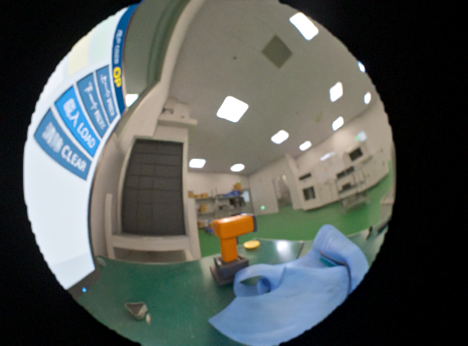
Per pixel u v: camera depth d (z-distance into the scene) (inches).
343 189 30.09
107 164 11.07
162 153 19.40
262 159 197.00
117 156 14.49
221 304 2.36
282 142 137.22
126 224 11.39
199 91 62.52
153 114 37.16
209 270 7.18
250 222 7.75
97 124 2.27
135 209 13.26
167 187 17.45
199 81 53.61
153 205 15.05
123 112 4.52
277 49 19.22
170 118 52.40
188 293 3.54
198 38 20.09
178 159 20.64
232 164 208.47
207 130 110.34
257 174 251.44
